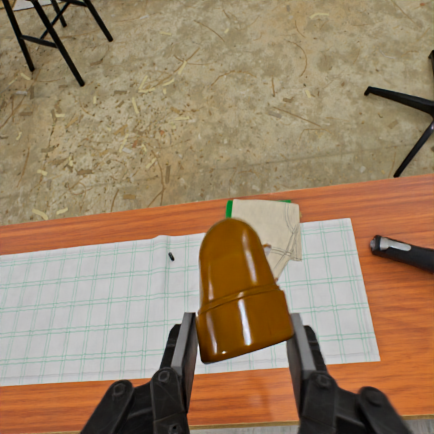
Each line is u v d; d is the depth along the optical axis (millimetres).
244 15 1868
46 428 533
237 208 628
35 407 549
